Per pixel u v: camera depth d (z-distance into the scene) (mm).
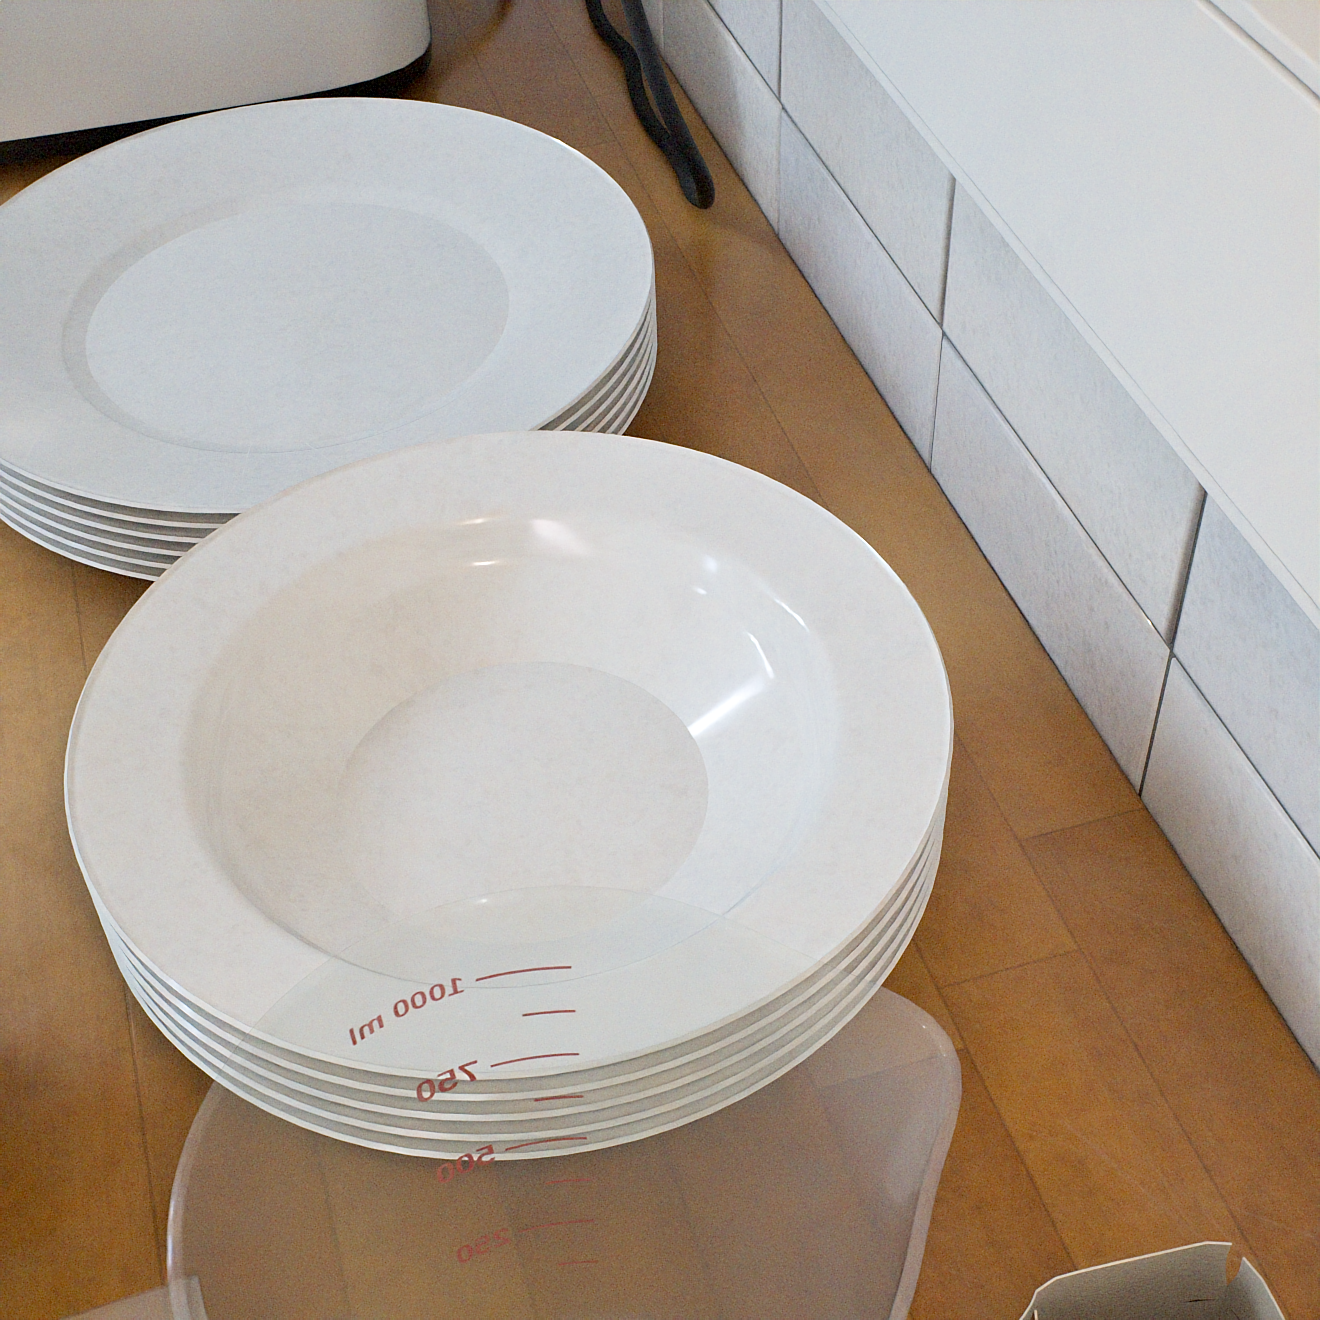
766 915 436
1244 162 325
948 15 430
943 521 638
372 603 536
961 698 579
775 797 486
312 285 684
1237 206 331
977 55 420
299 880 474
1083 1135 472
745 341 714
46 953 521
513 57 877
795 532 526
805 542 524
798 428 676
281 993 422
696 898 467
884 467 659
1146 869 531
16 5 766
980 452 612
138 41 788
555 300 663
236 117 743
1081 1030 494
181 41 793
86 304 678
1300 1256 448
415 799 503
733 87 782
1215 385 352
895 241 642
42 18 772
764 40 729
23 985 514
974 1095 481
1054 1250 451
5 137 801
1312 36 307
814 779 478
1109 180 374
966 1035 494
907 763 464
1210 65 329
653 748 514
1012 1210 458
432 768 511
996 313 574
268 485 588
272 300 678
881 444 668
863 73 636
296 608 524
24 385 634
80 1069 494
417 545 540
